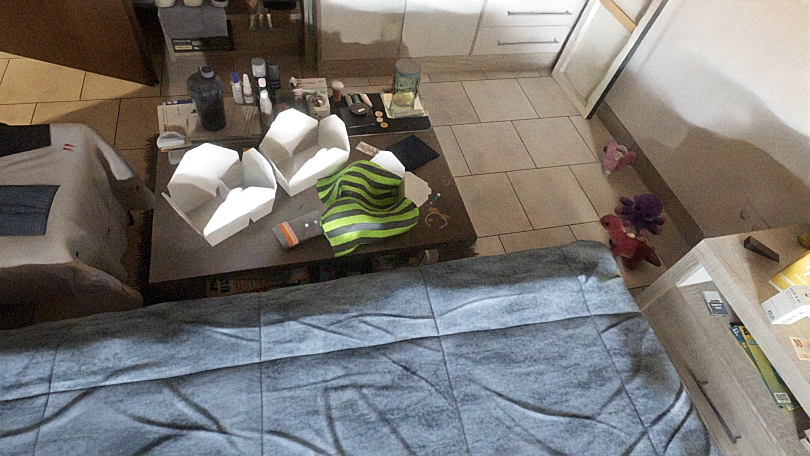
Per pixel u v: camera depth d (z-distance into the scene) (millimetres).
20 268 1146
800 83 1582
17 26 2121
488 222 2020
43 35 2132
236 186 1399
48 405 889
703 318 1569
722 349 1507
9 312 1538
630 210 2118
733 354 1501
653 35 2147
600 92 2403
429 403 977
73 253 1208
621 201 2171
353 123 1592
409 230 1383
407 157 1548
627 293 1225
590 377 1055
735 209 1863
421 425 948
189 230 1289
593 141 2432
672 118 2101
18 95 2119
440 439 936
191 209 1328
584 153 2367
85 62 2212
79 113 2100
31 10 2035
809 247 1498
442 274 1176
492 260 1220
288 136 1440
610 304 1178
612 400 1028
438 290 1136
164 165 1413
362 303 1096
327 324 1047
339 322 1057
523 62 2695
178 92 2261
